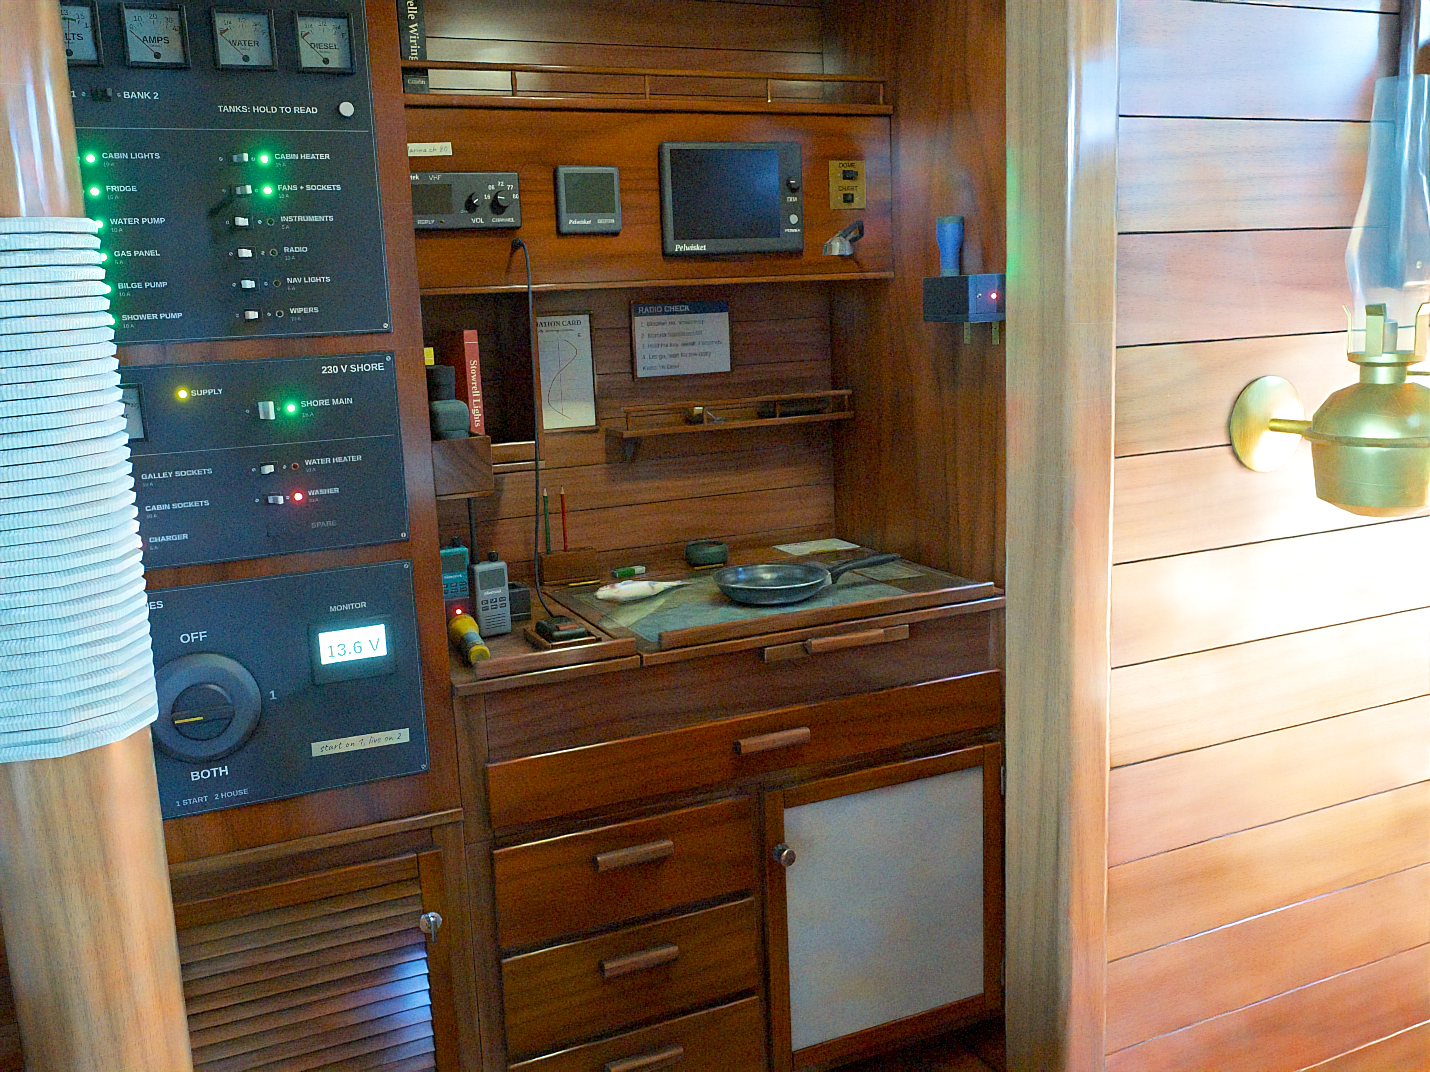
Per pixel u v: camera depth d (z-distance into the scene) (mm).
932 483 2418
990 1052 2357
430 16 2286
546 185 2160
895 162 2411
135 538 762
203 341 1638
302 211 1663
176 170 1596
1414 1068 1312
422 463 1778
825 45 2594
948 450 2358
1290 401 1092
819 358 2709
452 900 1891
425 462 1780
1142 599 1067
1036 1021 1119
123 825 755
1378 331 957
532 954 1936
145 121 1574
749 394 2654
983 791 2250
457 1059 1909
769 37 2557
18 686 714
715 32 2509
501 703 1878
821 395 2611
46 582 707
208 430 1656
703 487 2642
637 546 2601
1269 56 1038
